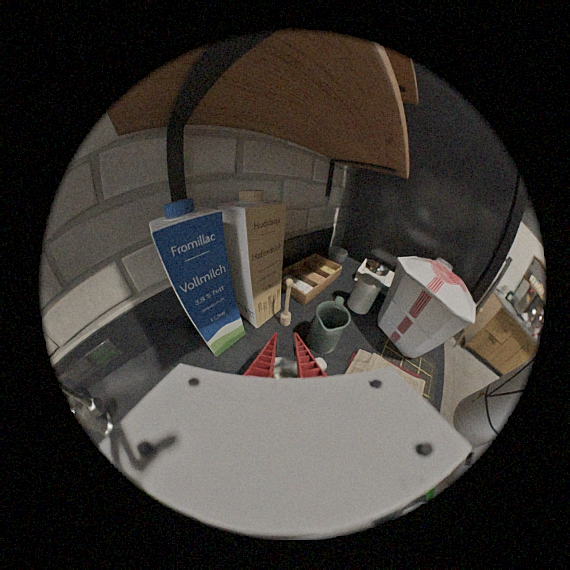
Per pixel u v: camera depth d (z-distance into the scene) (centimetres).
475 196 15.6
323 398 5.1
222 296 17.5
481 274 22.2
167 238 9.1
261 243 18.2
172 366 17.9
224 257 15.3
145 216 12.3
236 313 21.2
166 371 16.8
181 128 8.5
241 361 21.6
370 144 15.1
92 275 7.9
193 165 13.7
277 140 20.3
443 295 14.5
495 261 16.4
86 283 7.1
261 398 5.0
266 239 18.6
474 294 25.2
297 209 35.9
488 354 69.6
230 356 22.0
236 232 16.6
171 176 11.8
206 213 11.4
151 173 9.9
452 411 52.4
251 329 27.0
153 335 19.0
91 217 5.5
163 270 17.9
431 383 17.0
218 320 18.5
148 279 16.2
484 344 76.6
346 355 24.0
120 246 10.8
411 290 19.6
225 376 6.1
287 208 33.2
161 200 13.1
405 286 20.7
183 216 10.6
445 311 13.9
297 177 29.8
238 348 23.4
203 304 15.4
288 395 5.3
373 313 32.8
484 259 19.8
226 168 17.7
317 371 9.9
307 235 43.5
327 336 21.0
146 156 7.9
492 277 18.3
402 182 31.4
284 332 27.2
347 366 22.3
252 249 17.4
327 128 13.3
